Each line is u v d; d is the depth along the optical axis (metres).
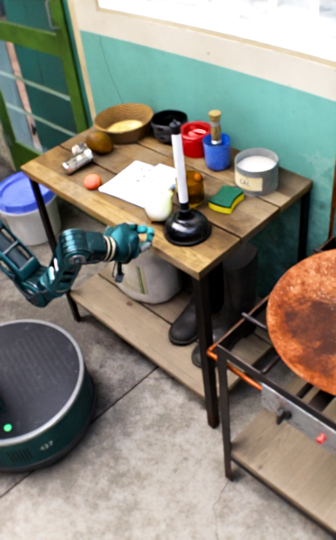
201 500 1.724
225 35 1.563
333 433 1.137
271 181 1.564
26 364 1.902
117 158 1.820
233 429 1.907
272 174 1.551
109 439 1.930
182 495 1.745
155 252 1.488
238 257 1.854
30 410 1.758
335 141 1.485
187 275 2.274
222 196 1.556
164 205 1.499
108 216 1.592
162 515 1.700
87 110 2.347
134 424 1.966
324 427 1.150
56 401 1.775
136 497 1.755
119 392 2.076
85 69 2.185
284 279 1.356
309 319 1.281
